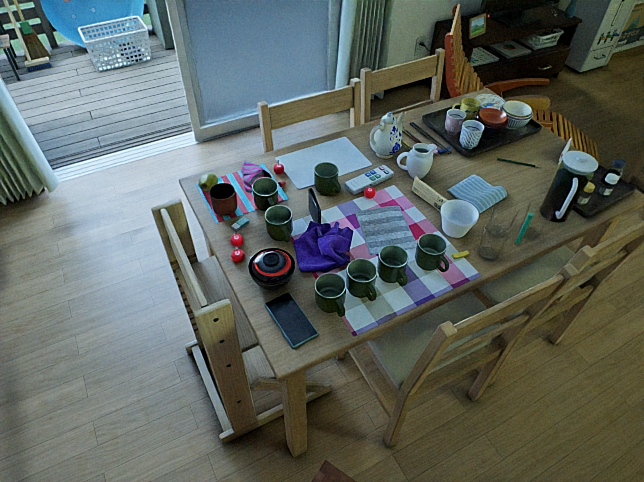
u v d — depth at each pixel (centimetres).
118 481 163.9
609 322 213.7
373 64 319.2
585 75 379.2
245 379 147.6
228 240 143.5
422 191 155.2
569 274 119.9
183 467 167.8
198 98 285.9
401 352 150.4
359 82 186.4
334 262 137.3
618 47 389.1
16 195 256.7
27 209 258.9
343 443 174.9
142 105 334.8
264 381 155.9
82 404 183.0
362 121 207.7
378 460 170.8
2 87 218.9
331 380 192.4
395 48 327.4
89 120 320.9
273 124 180.1
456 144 175.9
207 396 186.6
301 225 148.4
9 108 224.5
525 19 331.4
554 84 367.2
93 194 268.3
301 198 157.2
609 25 354.8
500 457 172.0
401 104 340.9
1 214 255.9
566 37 353.4
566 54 357.0
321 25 292.8
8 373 191.2
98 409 181.8
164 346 201.7
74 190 270.5
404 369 146.3
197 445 173.3
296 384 128.2
